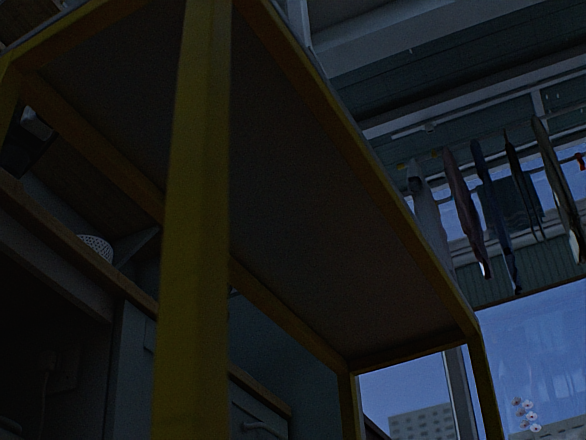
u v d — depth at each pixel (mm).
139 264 2057
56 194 1774
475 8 2740
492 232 3478
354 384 1377
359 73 3415
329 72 2998
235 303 1798
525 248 4248
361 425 1524
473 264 4362
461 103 3501
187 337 347
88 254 996
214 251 392
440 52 3323
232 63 770
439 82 3483
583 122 3606
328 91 802
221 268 393
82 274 1014
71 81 774
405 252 1092
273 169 918
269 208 984
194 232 389
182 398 326
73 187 1756
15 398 1050
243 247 1057
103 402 961
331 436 1457
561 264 4060
